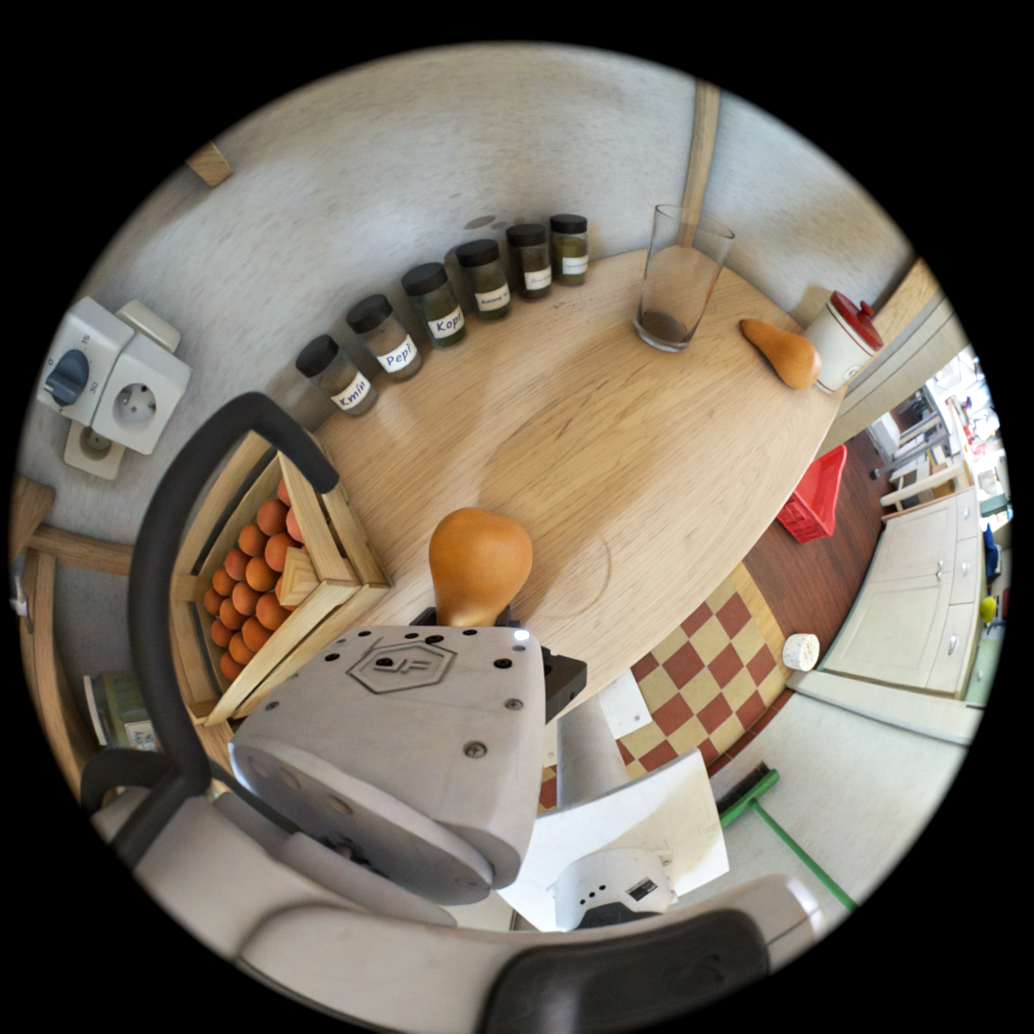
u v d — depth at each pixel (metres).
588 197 0.165
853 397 0.192
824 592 0.829
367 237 0.132
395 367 0.242
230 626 0.219
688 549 0.200
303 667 0.087
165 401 0.079
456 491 0.236
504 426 0.240
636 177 0.133
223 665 0.209
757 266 0.195
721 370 0.219
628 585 0.203
